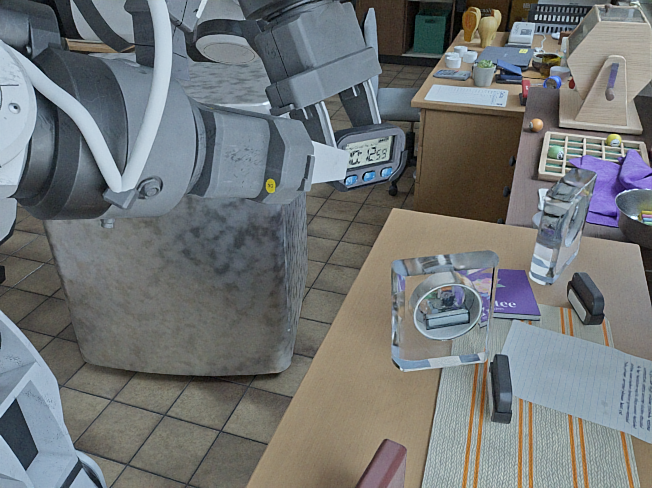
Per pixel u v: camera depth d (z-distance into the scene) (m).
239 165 0.351
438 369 0.762
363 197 3.219
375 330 0.830
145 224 1.696
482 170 2.346
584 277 0.841
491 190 2.376
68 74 0.277
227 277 1.787
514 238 1.042
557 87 2.339
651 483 0.614
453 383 0.735
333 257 2.701
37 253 2.756
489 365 0.762
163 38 0.259
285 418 0.694
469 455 0.642
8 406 0.765
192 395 1.974
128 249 1.749
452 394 0.719
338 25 0.469
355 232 2.893
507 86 2.441
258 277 1.795
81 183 0.284
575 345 0.792
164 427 1.858
